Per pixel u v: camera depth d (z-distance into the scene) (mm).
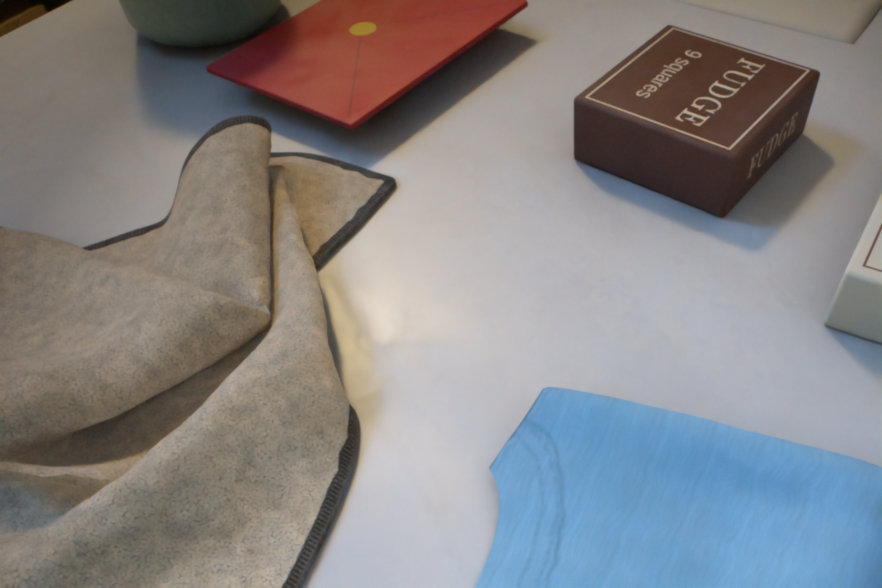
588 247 285
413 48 343
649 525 208
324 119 339
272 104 347
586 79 353
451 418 240
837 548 193
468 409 242
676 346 256
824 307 264
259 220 266
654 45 313
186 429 208
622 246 285
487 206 301
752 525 206
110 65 370
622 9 391
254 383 218
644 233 289
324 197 302
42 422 214
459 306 269
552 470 216
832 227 289
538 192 305
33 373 218
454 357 255
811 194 300
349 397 246
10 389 212
